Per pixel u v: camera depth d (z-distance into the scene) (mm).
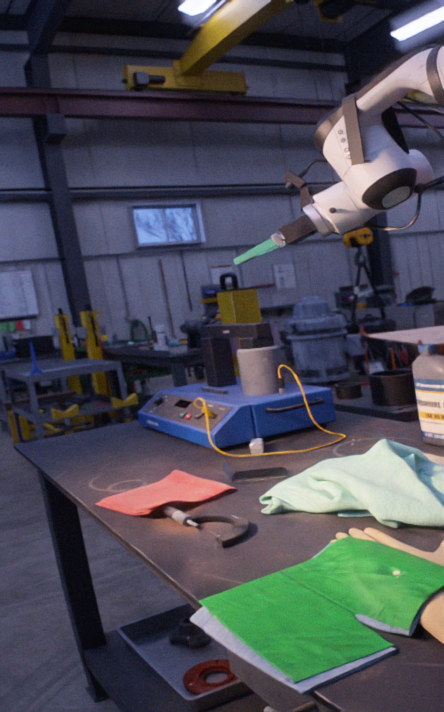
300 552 797
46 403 4820
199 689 1426
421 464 1035
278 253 11722
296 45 11797
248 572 756
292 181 1042
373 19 11431
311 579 708
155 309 10637
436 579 609
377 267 12668
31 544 3036
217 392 1576
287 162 11958
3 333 9539
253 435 1380
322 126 941
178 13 10306
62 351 6297
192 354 4041
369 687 502
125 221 10506
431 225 13633
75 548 1670
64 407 4522
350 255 12496
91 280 10133
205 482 1100
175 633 1696
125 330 10402
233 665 745
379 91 858
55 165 9426
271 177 11807
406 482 906
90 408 4145
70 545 1664
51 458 1486
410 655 543
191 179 11056
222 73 10224
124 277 10371
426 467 1026
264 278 11607
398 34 10451
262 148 11690
